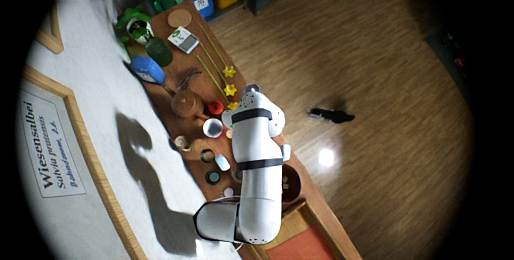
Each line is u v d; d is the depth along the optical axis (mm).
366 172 1685
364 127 1765
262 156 370
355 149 1725
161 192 505
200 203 769
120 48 921
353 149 1725
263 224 335
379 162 1703
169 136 912
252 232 338
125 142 471
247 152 366
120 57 838
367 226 1594
